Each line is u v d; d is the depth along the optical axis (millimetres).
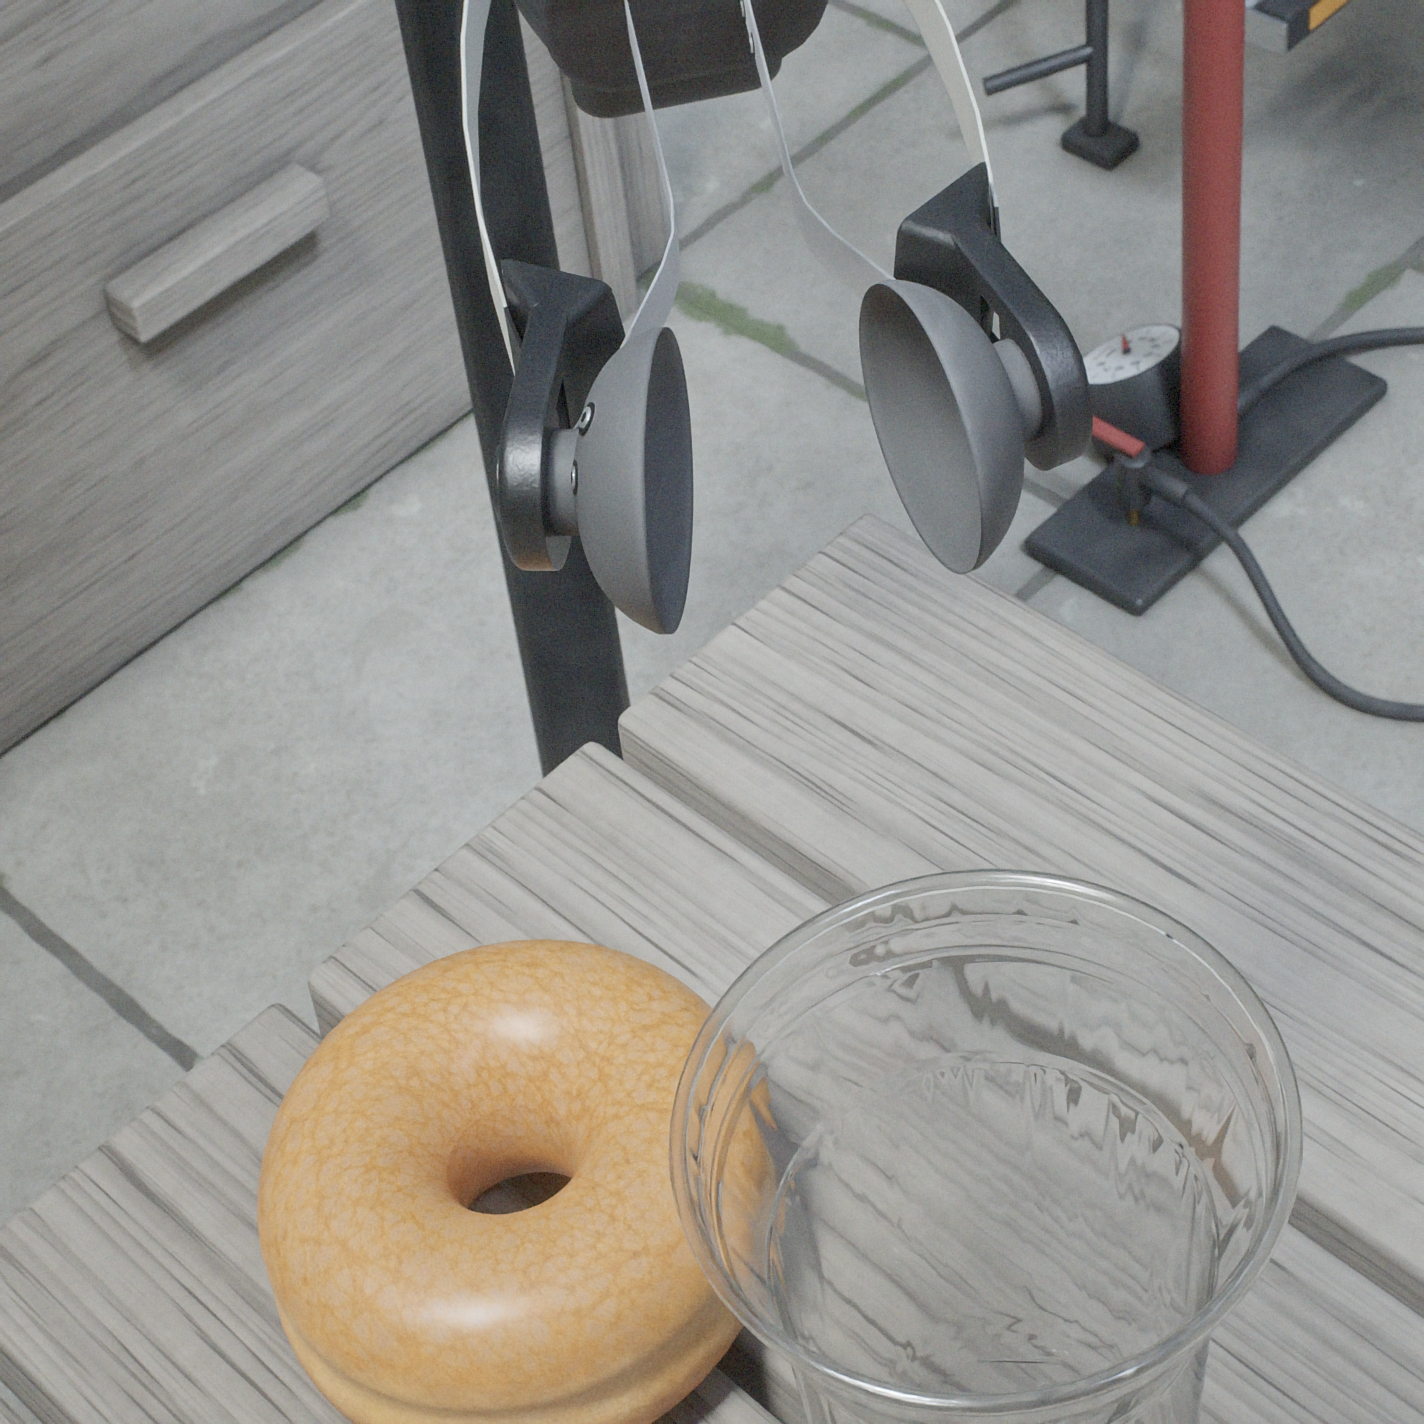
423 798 1761
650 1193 534
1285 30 1877
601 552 435
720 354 2013
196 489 1851
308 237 1838
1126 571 1804
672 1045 556
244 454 1868
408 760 1784
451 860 653
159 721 1832
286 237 1785
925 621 687
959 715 665
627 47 537
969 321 437
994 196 473
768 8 536
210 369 1823
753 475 1925
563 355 454
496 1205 589
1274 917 615
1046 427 447
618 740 1173
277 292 1837
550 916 638
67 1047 1662
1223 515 1828
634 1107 548
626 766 667
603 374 438
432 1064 563
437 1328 523
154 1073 1642
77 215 1711
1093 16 2080
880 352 461
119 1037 1663
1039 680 670
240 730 1818
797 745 665
